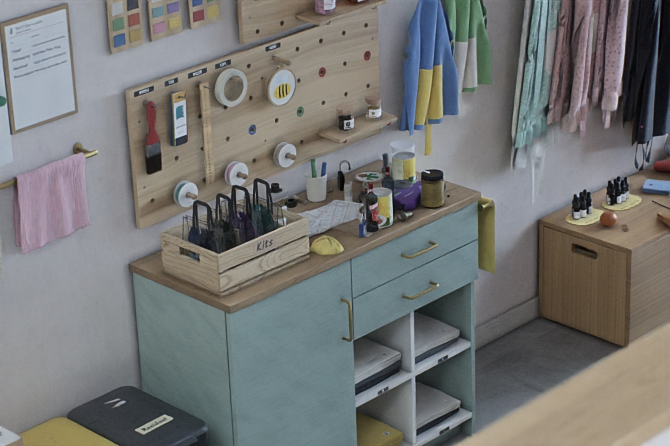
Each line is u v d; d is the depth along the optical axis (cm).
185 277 565.2
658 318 719.7
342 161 626.1
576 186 737.6
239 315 555.2
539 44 677.9
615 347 713.7
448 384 656.9
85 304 572.0
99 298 575.4
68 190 545.4
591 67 710.1
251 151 600.4
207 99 577.4
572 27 694.7
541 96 692.0
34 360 563.2
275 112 603.7
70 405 578.0
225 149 592.0
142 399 575.5
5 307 550.3
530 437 229.9
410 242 602.6
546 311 735.0
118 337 585.1
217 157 590.5
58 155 550.1
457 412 653.0
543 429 231.5
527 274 729.2
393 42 640.9
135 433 556.8
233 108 590.0
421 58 640.7
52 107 542.3
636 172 764.7
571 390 240.2
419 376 666.4
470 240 624.4
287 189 622.1
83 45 546.4
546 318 737.8
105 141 561.4
